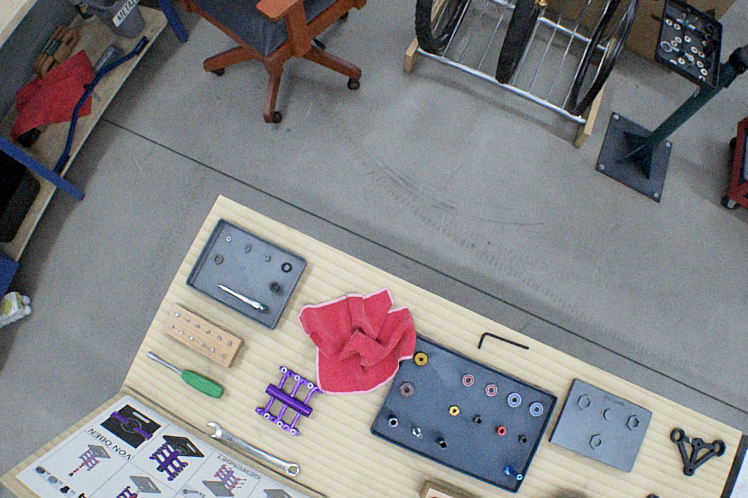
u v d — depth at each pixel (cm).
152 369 85.0
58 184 167.4
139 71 203.0
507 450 83.1
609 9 184.9
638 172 195.5
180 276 89.6
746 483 81.3
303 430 83.4
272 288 87.4
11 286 176.1
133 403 81.1
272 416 82.7
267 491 76.5
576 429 83.0
